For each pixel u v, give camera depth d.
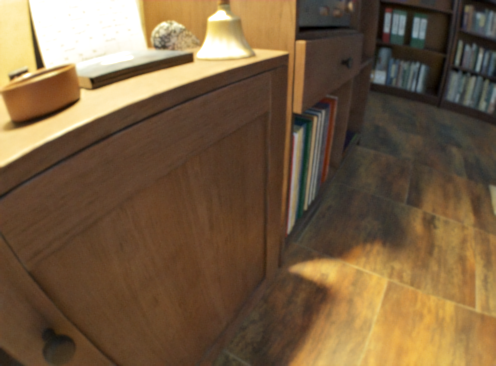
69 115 0.178
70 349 0.164
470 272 0.701
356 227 0.901
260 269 0.583
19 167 0.132
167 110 0.229
